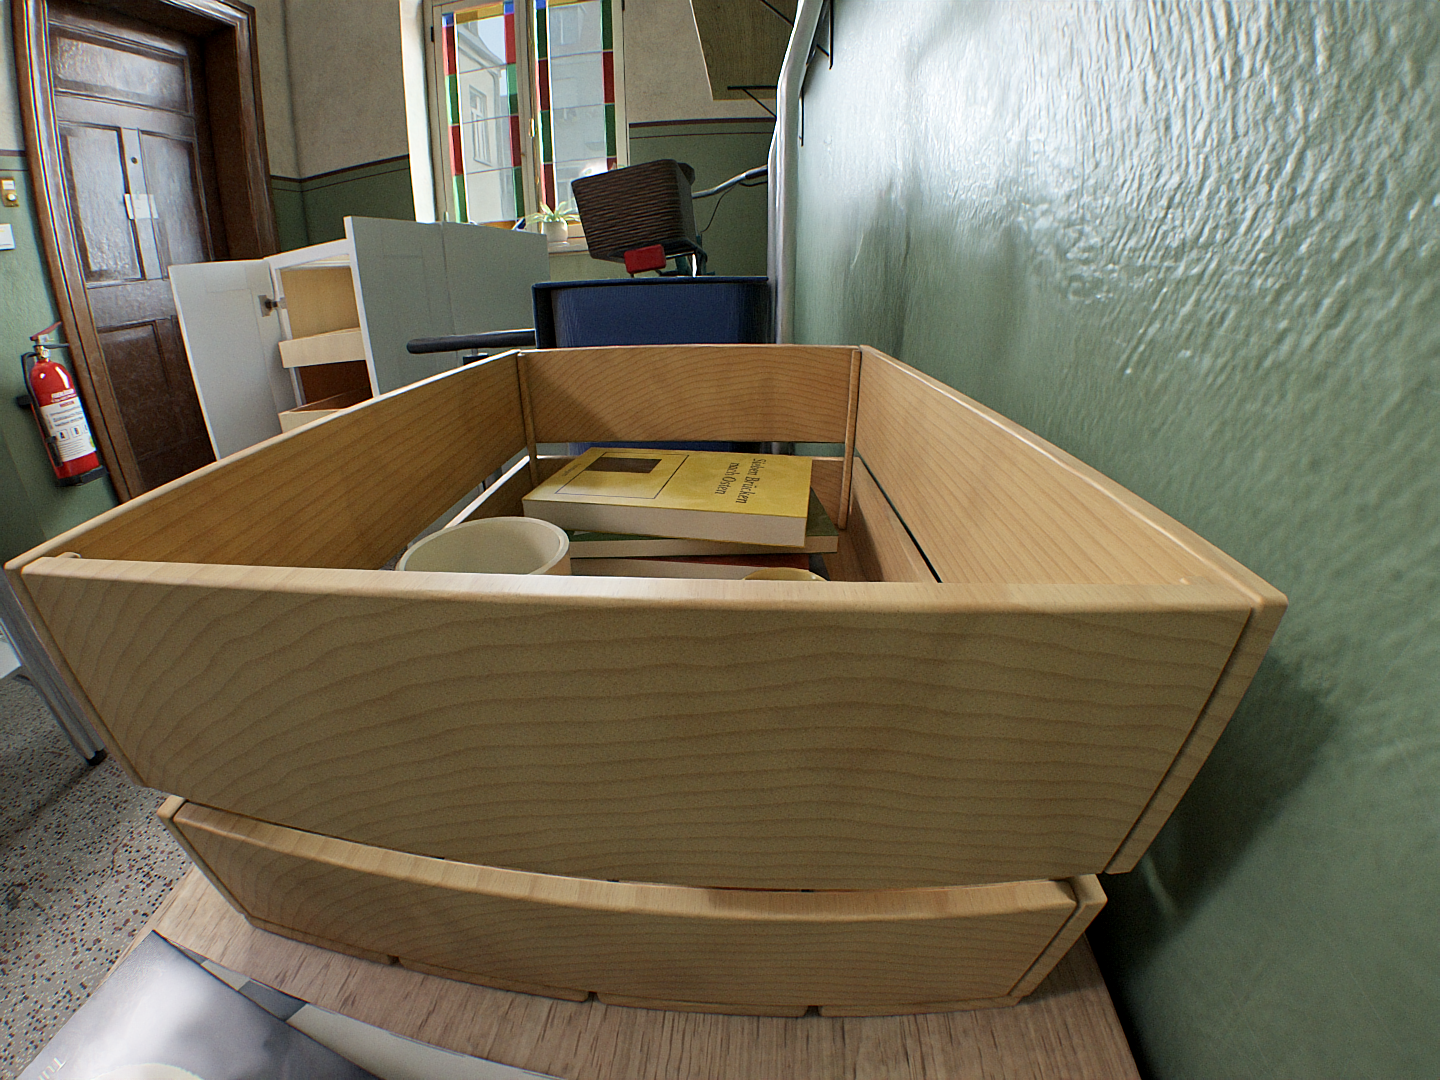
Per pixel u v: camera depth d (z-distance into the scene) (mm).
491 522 281
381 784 116
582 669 94
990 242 307
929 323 438
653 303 505
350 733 109
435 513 331
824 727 96
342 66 2078
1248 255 122
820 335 1170
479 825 119
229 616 97
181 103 1718
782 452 561
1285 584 117
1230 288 131
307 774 118
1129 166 169
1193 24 119
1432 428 74
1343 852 88
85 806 667
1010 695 91
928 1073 138
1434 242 67
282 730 112
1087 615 82
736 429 467
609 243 967
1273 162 105
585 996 164
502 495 432
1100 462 210
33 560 105
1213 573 91
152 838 641
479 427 387
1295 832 104
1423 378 75
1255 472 128
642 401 462
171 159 1753
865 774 101
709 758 102
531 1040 152
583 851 119
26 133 1036
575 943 142
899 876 116
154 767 129
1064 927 128
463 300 1324
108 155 1469
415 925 149
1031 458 168
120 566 101
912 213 465
